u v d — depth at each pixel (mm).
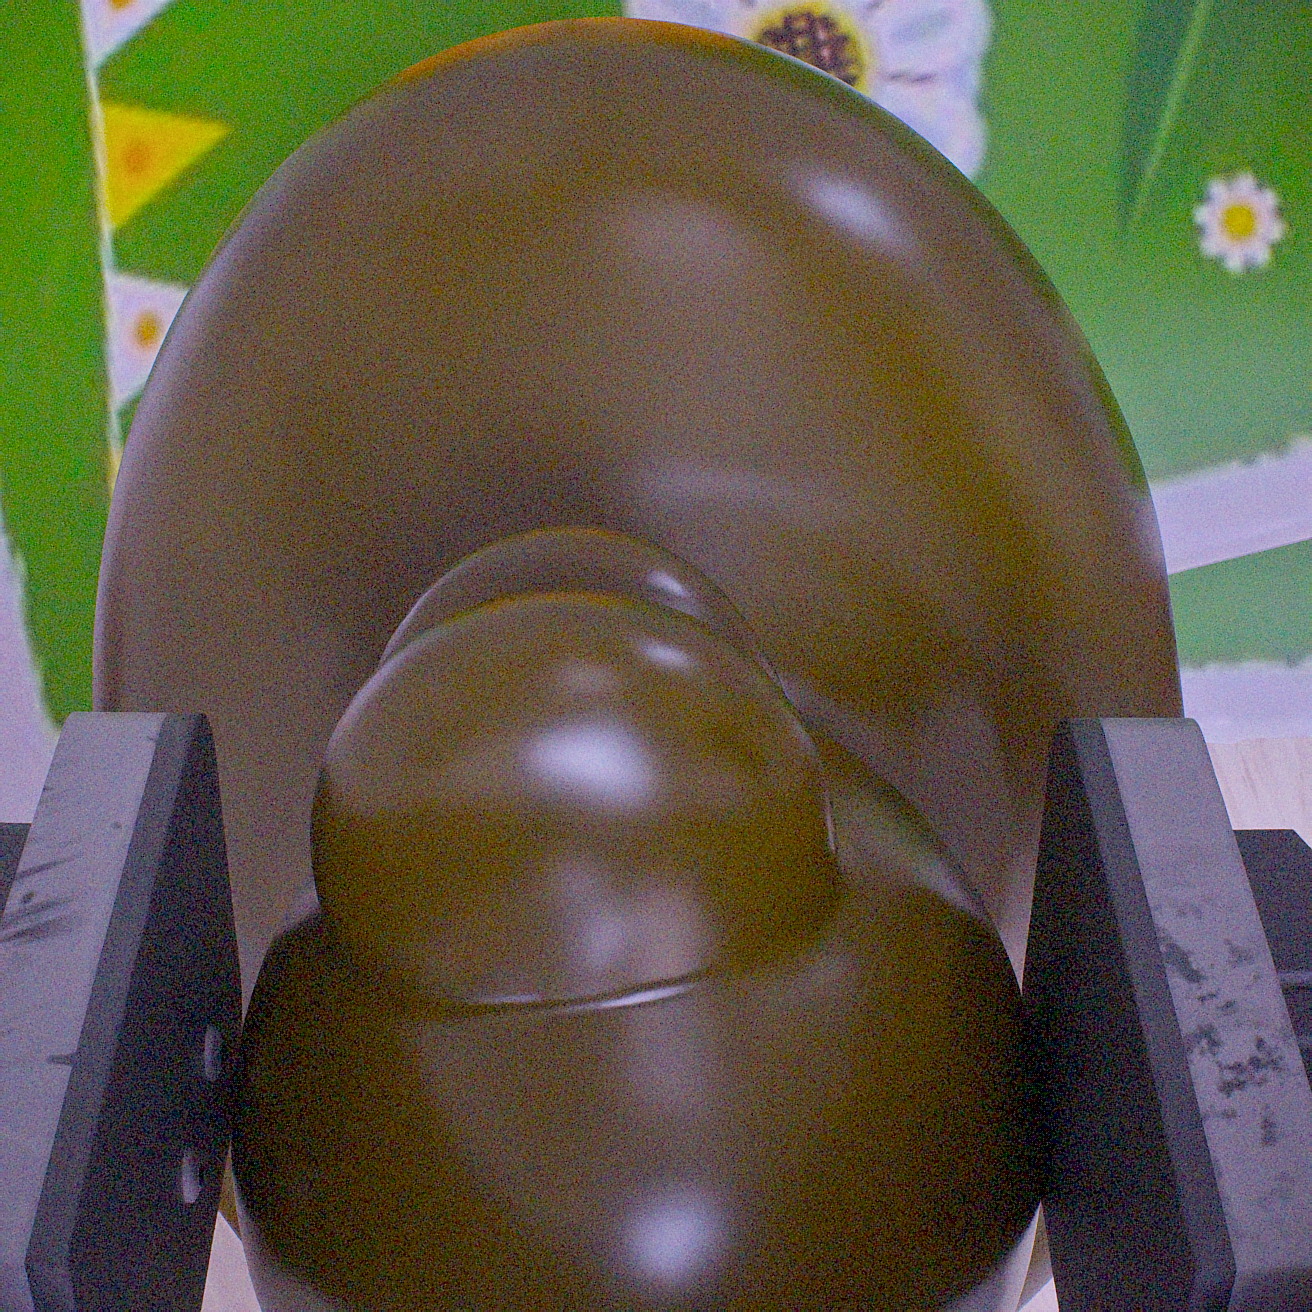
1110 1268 99
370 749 99
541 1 185
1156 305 181
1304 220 179
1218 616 221
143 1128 98
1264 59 178
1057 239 182
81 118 190
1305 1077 91
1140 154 180
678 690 97
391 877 99
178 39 189
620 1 184
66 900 100
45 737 195
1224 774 376
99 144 190
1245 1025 94
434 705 97
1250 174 179
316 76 188
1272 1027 94
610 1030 101
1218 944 98
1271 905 107
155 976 101
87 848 103
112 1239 91
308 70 188
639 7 184
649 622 98
